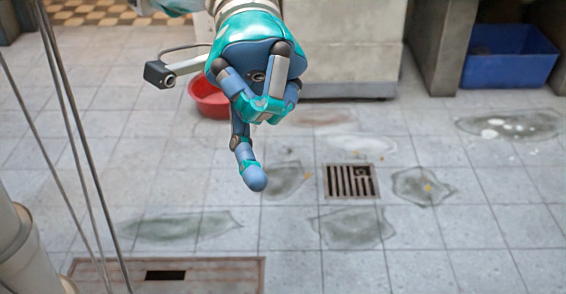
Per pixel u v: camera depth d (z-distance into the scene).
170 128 2.071
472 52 2.418
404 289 1.444
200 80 2.208
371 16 1.958
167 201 1.730
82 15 2.976
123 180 1.815
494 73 2.250
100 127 2.075
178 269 1.500
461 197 1.747
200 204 1.718
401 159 1.912
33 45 2.665
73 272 1.490
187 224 1.644
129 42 2.695
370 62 2.088
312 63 2.088
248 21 0.388
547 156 1.927
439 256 1.540
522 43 2.505
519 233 1.614
